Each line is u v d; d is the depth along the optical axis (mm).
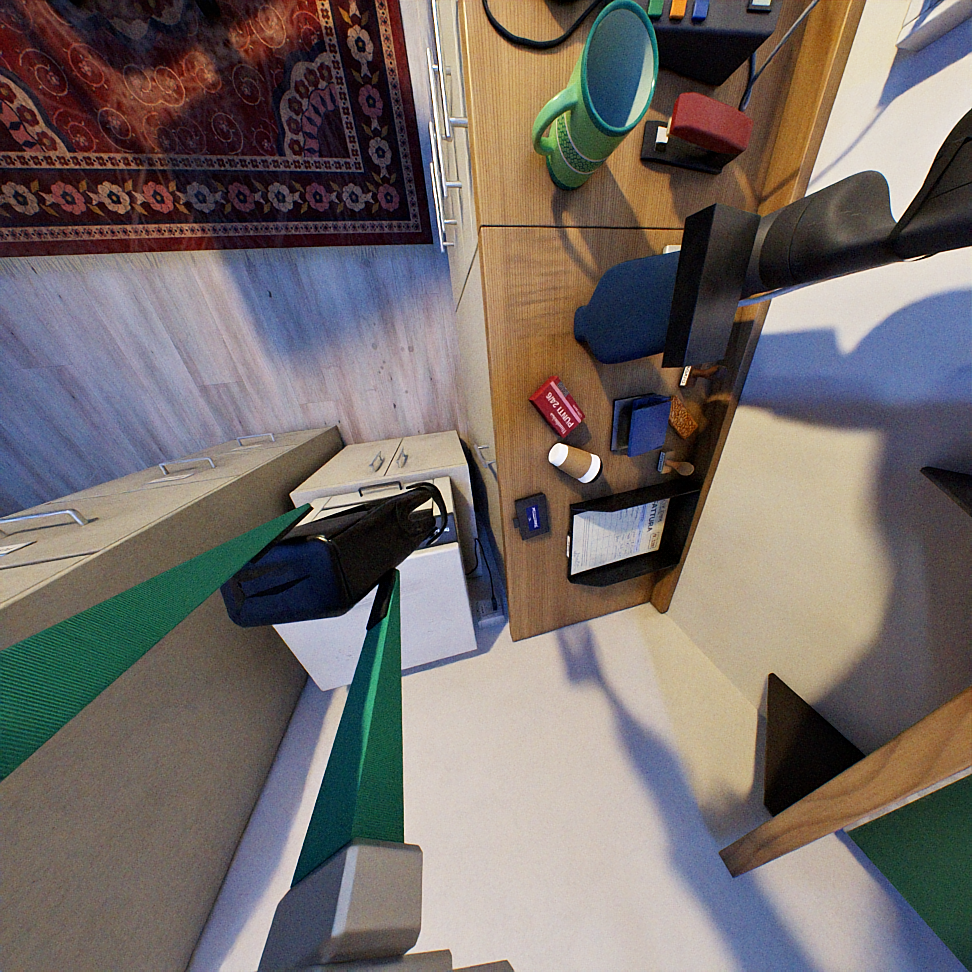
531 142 320
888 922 345
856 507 380
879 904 357
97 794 304
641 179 363
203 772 421
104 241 811
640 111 256
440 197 598
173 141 761
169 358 973
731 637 610
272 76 753
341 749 69
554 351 438
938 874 243
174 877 359
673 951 344
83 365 923
